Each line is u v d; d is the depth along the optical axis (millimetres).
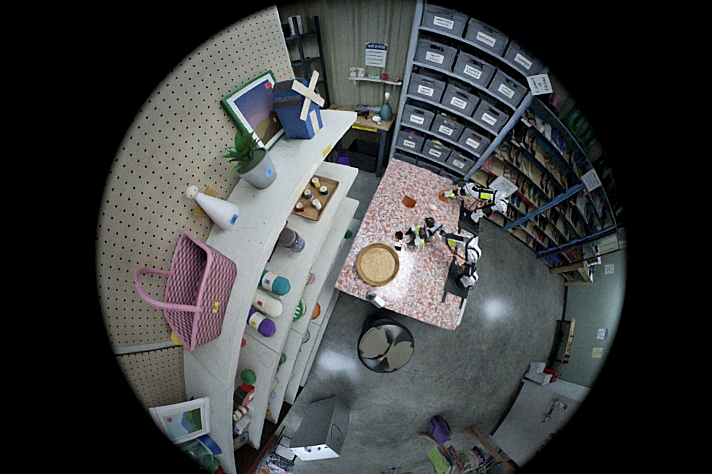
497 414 1168
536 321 1571
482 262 1838
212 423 167
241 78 149
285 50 164
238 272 298
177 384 164
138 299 102
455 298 1009
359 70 852
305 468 944
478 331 1620
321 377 1521
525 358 1421
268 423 652
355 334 1657
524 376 1319
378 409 1403
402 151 1734
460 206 1154
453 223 1142
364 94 1228
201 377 220
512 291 1727
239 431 315
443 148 1223
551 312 1573
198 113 124
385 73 859
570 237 1123
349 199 1097
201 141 179
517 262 1832
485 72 333
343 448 1181
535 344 1461
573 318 1137
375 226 1131
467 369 1496
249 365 530
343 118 418
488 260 1844
